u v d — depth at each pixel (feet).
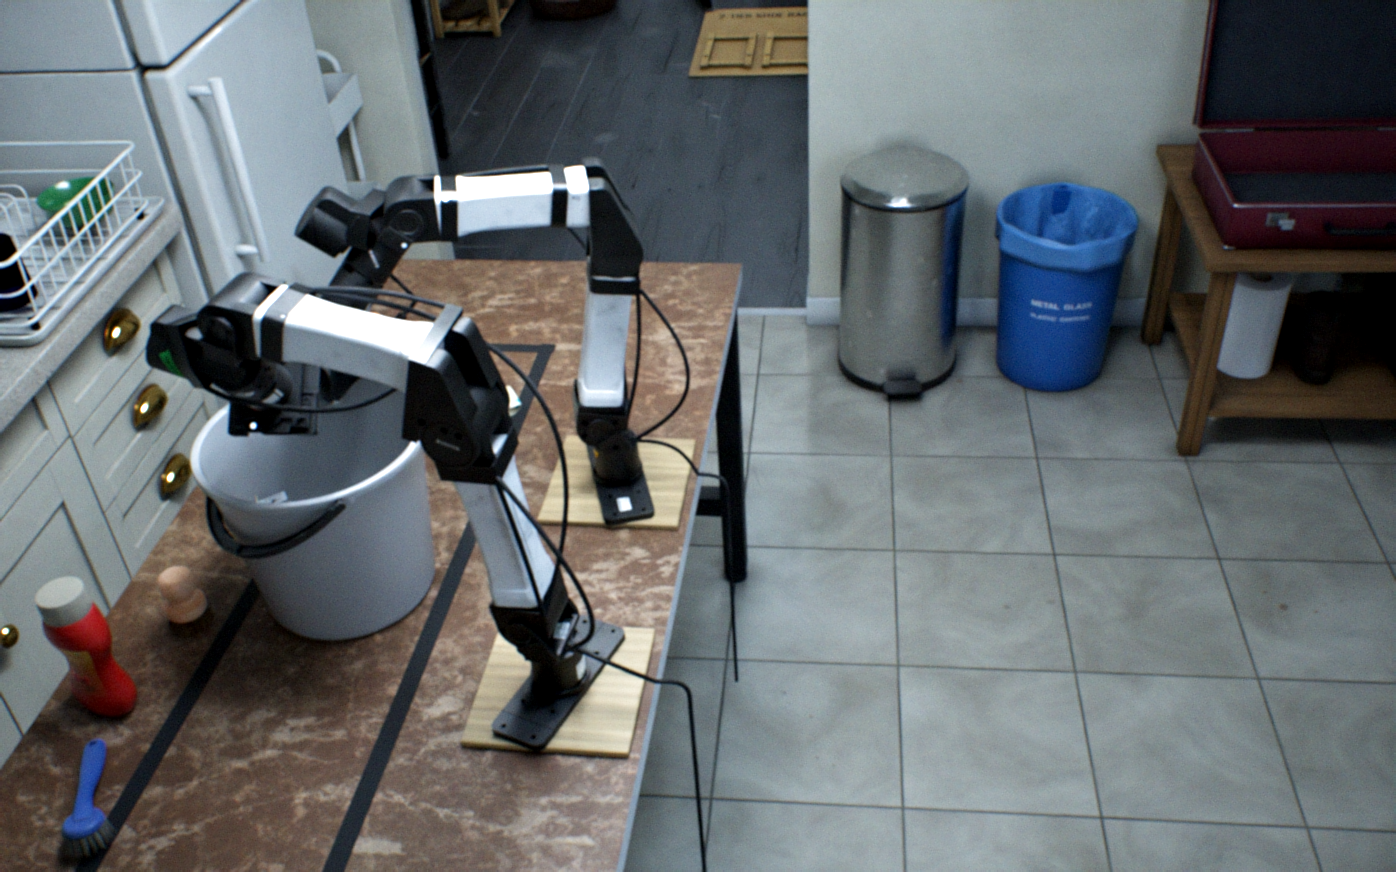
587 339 5.482
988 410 10.357
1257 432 9.925
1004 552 9.014
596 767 4.710
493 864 4.404
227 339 4.222
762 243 12.809
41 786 4.791
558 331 7.147
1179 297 10.745
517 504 4.263
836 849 7.161
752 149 14.593
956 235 9.946
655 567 5.555
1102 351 10.446
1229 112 9.548
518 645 4.738
